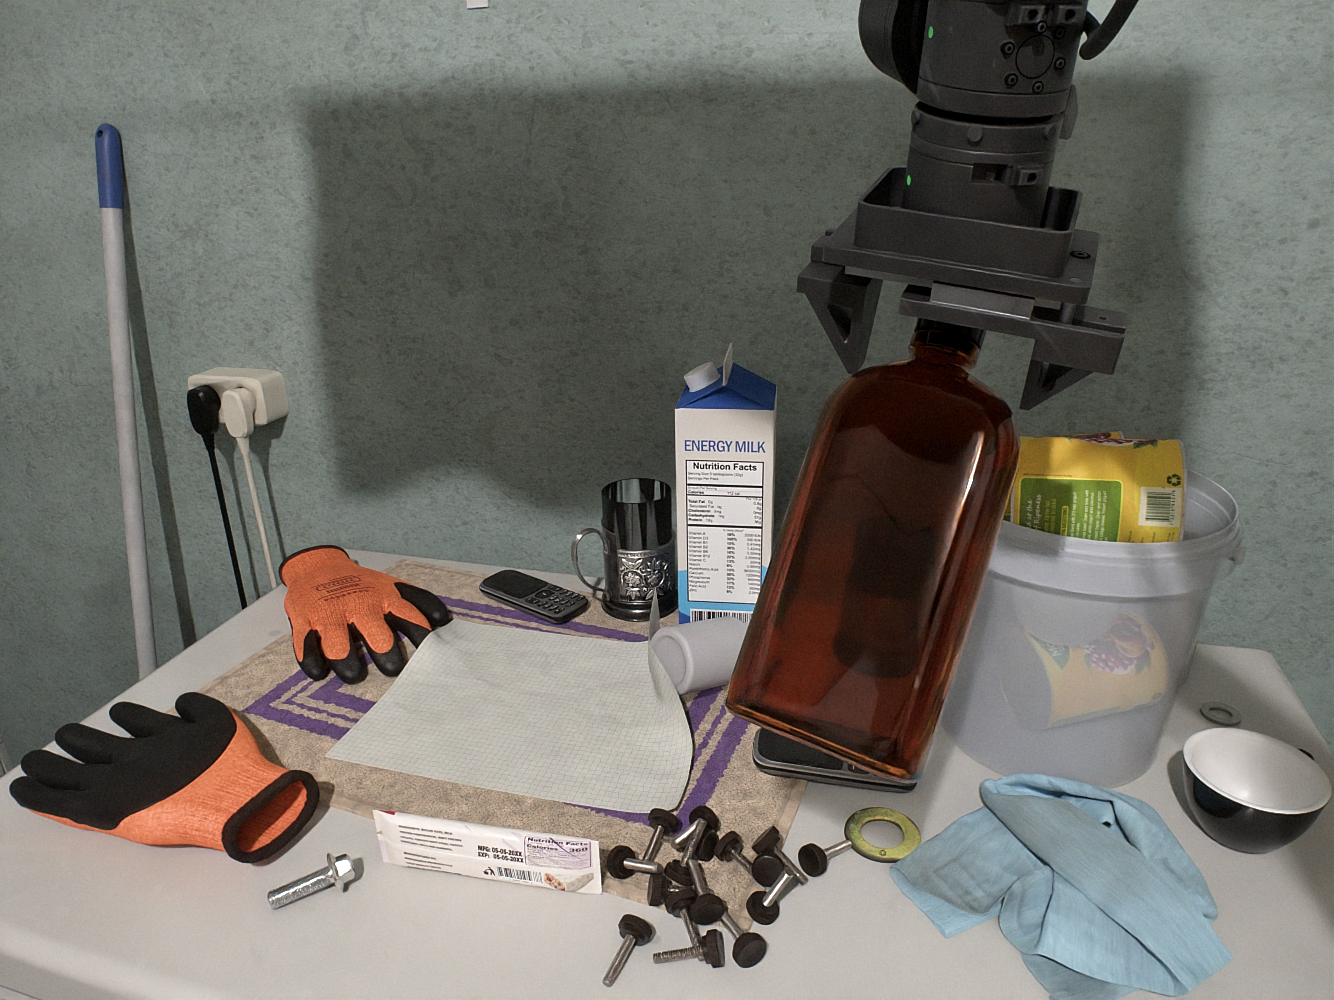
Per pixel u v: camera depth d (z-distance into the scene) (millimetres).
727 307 928
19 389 1243
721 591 787
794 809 614
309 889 543
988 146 326
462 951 512
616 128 892
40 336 1196
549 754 674
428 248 994
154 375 1165
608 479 1039
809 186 863
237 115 997
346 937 521
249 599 1265
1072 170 797
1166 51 743
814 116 839
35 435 1267
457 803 625
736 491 751
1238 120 747
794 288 903
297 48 949
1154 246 801
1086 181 797
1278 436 829
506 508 1091
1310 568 864
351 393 1091
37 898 546
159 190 1061
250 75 975
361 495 1143
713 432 734
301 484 1164
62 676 1452
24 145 1090
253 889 556
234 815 557
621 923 511
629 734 695
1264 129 744
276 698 747
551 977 495
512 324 1000
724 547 771
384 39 921
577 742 687
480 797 630
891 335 894
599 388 1000
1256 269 784
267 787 582
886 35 365
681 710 683
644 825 602
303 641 790
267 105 983
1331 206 751
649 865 536
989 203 338
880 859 570
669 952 501
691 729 701
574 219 937
